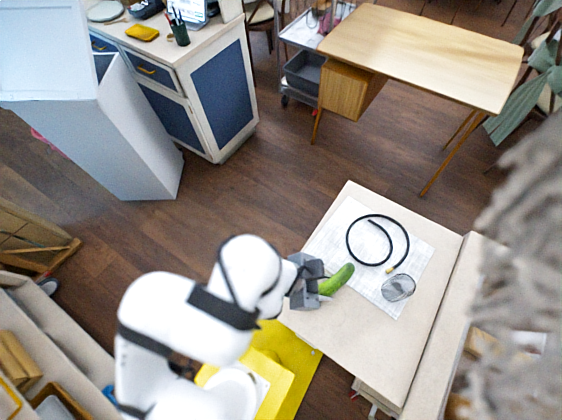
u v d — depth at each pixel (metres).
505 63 1.292
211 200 1.788
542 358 0.149
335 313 0.702
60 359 0.982
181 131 1.699
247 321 0.285
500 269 0.773
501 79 1.231
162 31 1.278
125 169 1.479
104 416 0.899
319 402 1.240
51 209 1.757
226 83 1.515
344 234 0.811
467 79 1.232
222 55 1.386
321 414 1.218
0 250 1.291
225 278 0.289
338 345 0.664
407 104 2.253
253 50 2.653
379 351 0.657
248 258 0.307
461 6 2.986
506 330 0.178
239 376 0.556
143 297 0.297
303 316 0.698
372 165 1.931
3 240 1.301
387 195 1.803
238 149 2.010
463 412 0.200
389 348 0.661
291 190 1.825
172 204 1.773
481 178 1.871
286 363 1.307
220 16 1.346
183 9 1.253
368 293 0.725
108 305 1.456
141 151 1.393
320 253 0.782
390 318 0.695
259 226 1.691
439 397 0.596
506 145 2.022
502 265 0.198
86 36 1.008
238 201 1.783
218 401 0.392
